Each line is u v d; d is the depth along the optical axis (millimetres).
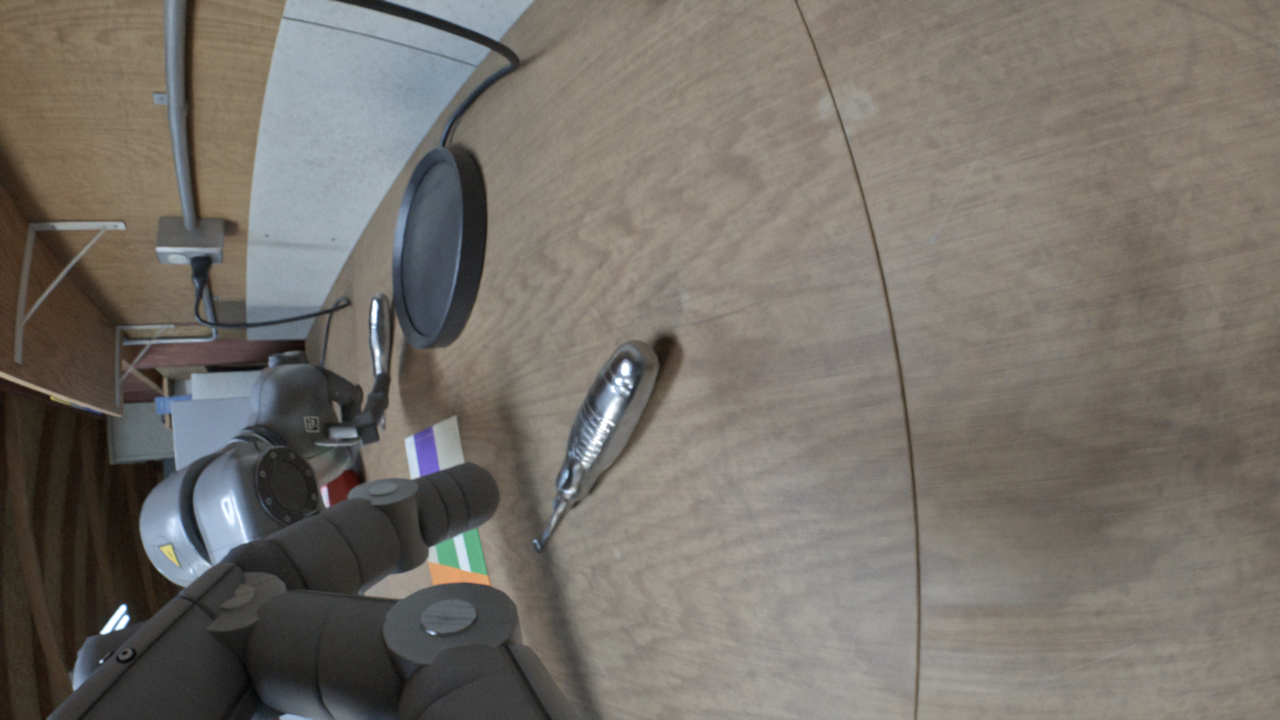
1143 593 87
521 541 331
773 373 187
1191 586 75
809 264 174
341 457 365
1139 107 83
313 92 337
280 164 423
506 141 328
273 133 369
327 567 80
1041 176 111
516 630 60
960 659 130
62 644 1262
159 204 406
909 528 148
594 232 260
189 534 187
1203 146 69
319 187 496
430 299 393
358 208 578
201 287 487
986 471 130
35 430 1180
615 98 245
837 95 159
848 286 163
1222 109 61
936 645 138
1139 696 80
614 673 265
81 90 194
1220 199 68
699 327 212
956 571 135
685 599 223
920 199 142
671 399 225
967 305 133
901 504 151
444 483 119
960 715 127
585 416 223
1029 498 119
